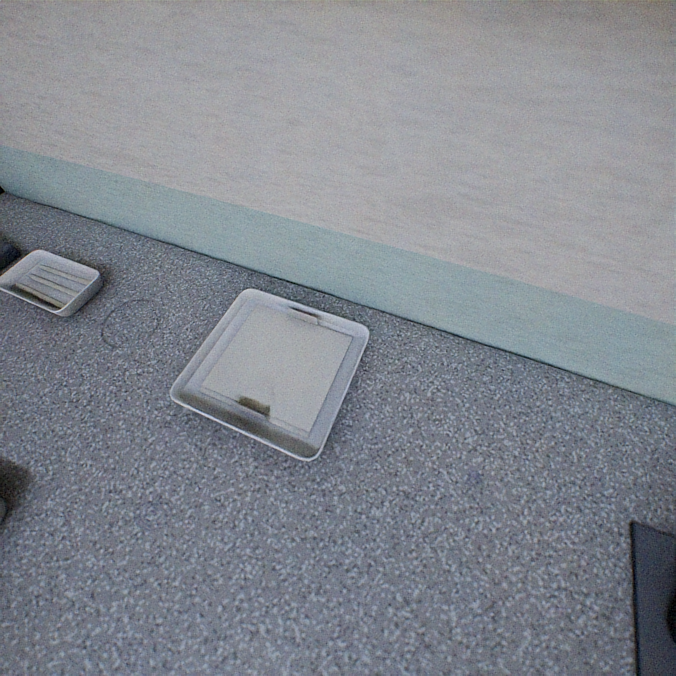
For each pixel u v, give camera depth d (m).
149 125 0.301
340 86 0.209
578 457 0.291
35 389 0.335
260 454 0.297
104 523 0.267
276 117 0.245
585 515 0.265
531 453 0.293
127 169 0.368
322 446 0.281
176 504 0.274
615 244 0.220
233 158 0.294
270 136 0.260
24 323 0.384
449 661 0.218
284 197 0.308
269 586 0.243
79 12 0.236
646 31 0.139
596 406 0.317
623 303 0.254
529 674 0.213
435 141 0.214
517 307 0.303
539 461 0.289
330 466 0.290
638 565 0.242
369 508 0.271
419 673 0.214
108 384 0.338
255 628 0.229
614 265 0.232
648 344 0.276
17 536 0.261
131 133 0.319
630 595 0.235
